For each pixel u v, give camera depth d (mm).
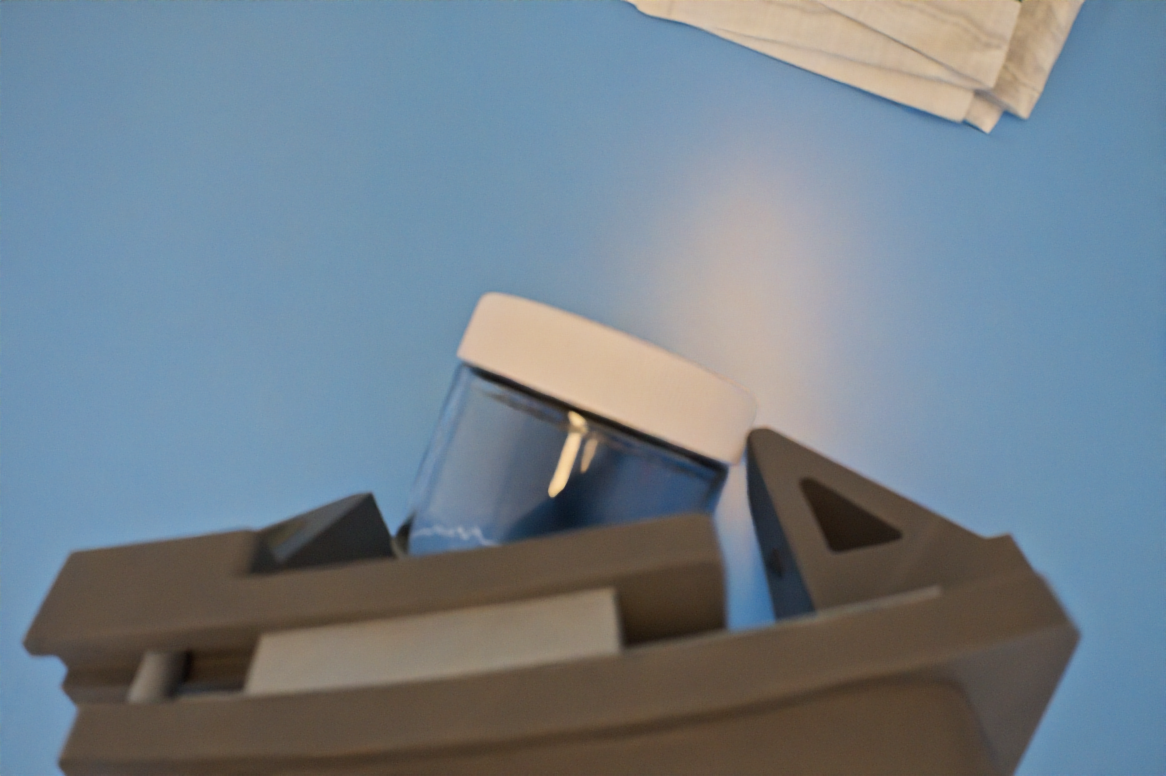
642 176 176
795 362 165
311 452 185
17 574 202
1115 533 147
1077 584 148
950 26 155
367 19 196
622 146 178
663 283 173
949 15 155
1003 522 153
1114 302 152
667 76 178
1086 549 148
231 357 193
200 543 91
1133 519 147
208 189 200
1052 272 156
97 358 203
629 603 80
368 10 196
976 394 157
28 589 201
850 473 119
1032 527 151
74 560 91
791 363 165
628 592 78
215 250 198
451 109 188
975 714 63
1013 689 66
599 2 183
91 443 200
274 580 83
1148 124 153
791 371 165
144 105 209
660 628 82
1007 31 151
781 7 169
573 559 79
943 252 161
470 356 129
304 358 188
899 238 163
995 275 158
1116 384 150
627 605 80
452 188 185
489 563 81
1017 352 156
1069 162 157
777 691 62
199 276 198
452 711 66
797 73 172
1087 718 144
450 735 64
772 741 62
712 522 82
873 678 62
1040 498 152
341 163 192
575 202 179
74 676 87
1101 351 152
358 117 193
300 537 109
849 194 166
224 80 204
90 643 80
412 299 184
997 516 153
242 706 69
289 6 202
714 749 63
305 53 199
